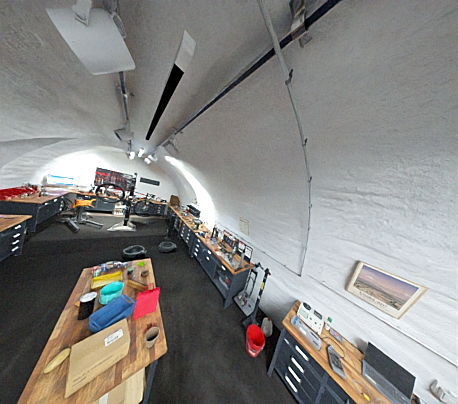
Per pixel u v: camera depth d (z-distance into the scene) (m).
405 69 0.413
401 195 0.799
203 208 4.817
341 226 1.304
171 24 0.519
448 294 0.964
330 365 1.229
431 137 0.535
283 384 1.563
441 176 0.623
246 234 2.933
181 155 2.667
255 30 0.463
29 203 2.882
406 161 0.656
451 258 0.851
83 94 1.193
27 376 1.154
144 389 1.145
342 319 1.658
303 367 1.357
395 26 0.351
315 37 0.429
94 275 1.473
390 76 0.440
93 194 4.799
